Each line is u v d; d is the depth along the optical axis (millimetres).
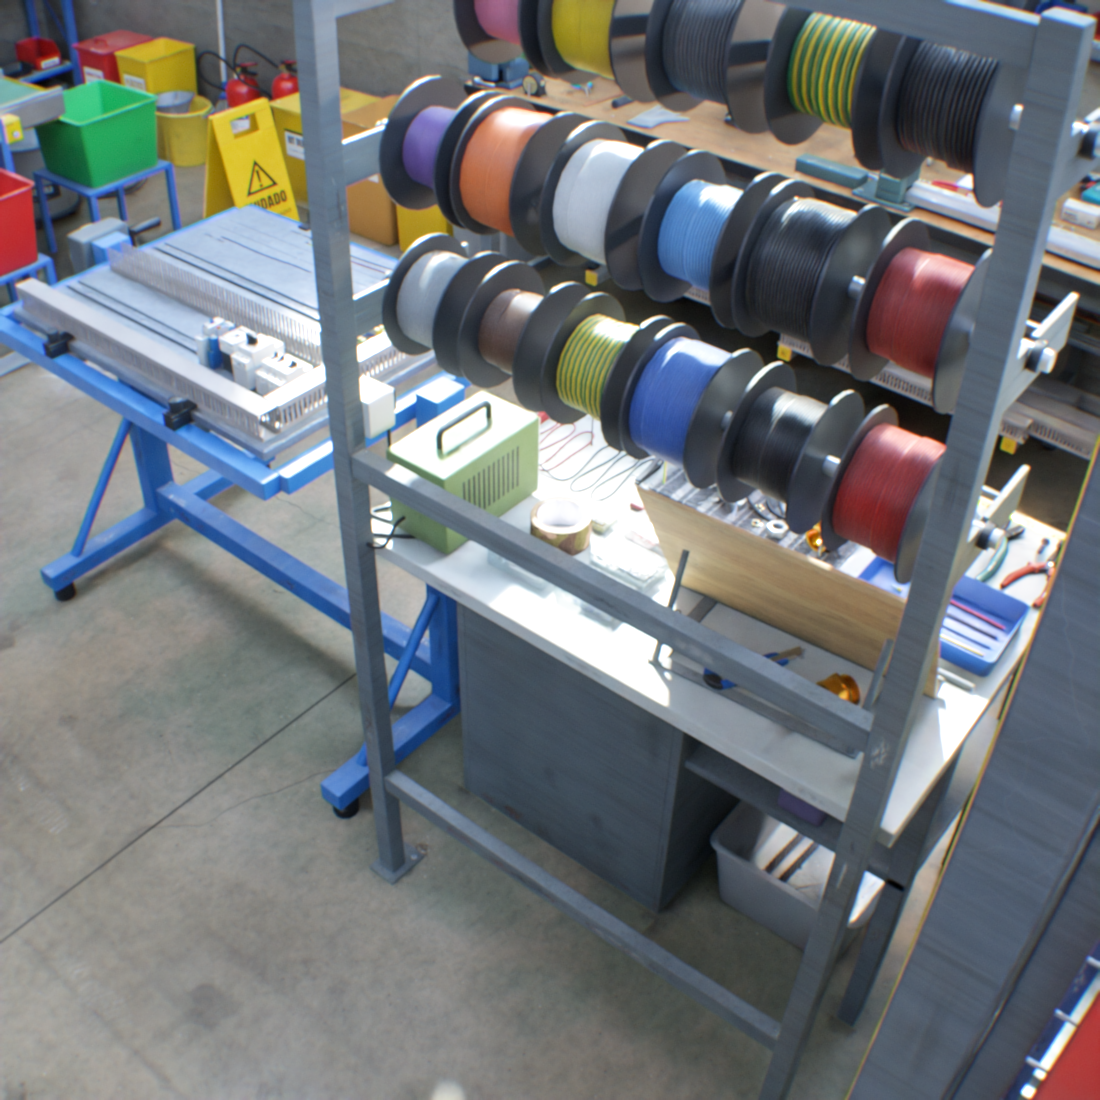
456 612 2684
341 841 2645
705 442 1546
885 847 2072
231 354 2359
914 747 1703
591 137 1483
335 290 1717
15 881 2522
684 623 1615
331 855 2615
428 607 2633
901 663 1376
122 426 3169
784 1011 2336
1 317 2646
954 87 1095
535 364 1675
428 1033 2290
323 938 2451
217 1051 2241
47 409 3969
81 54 5873
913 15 1000
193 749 2837
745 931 2482
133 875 2552
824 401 4070
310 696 2982
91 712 2918
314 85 1526
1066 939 542
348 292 1740
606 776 2380
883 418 1450
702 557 1787
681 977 2041
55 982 2337
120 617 3185
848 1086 2207
